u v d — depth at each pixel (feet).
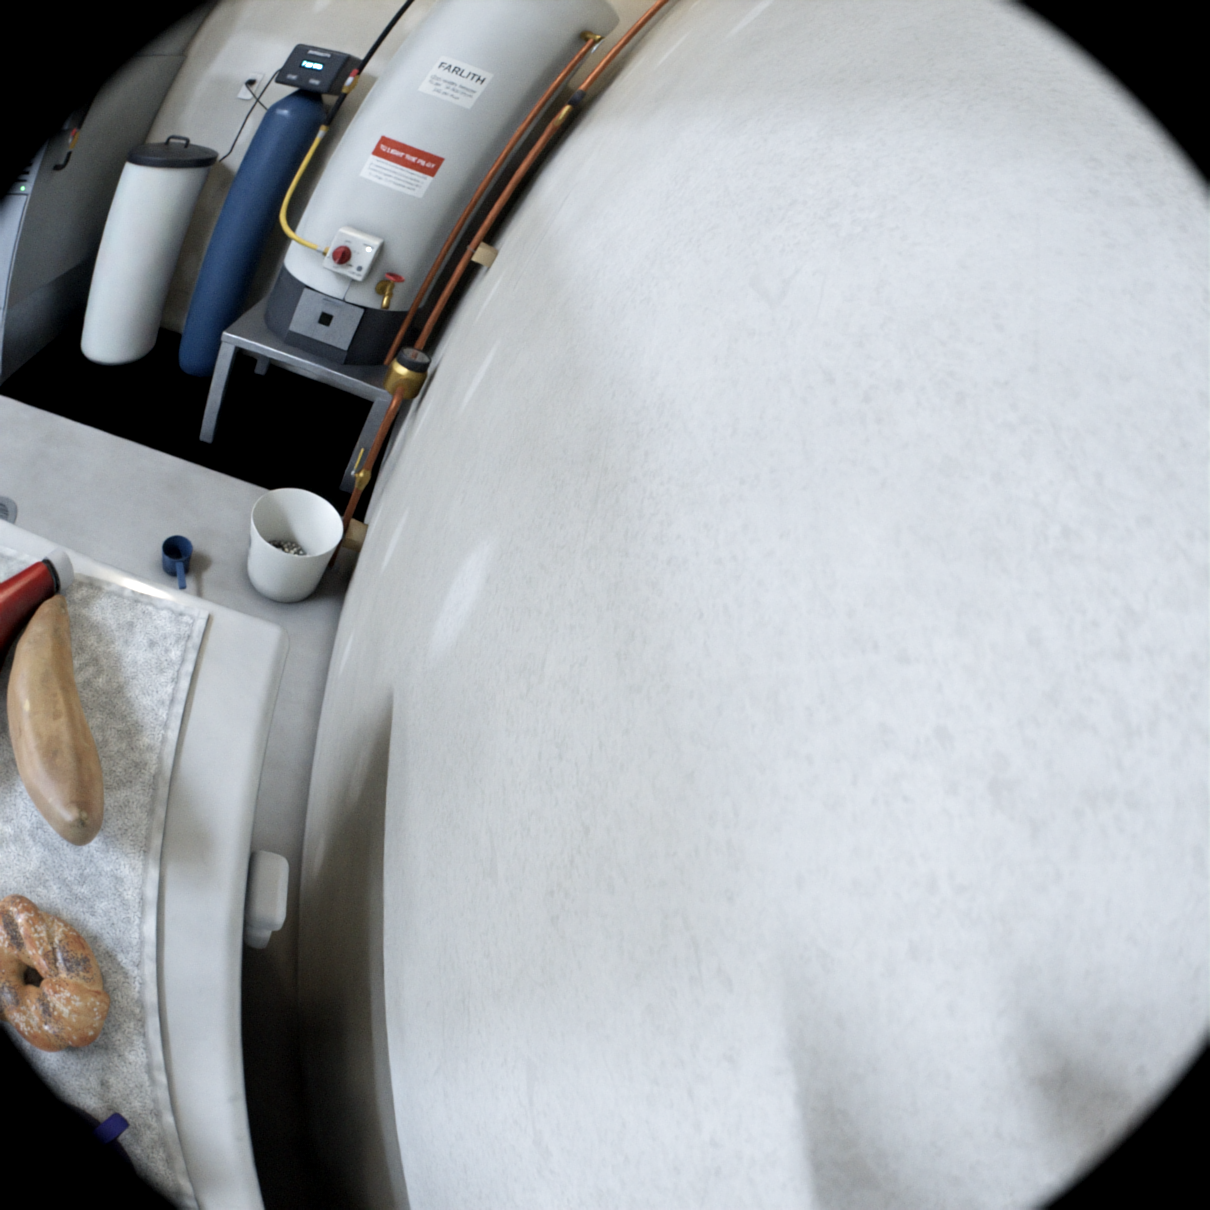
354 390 7.008
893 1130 0.225
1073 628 0.267
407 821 1.258
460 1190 0.583
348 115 4.245
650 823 0.551
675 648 0.605
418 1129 0.775
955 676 0.334
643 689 0.631
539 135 4.966
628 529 0.768
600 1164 0.406
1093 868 0.210
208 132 3.710
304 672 4.206
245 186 3.901
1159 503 0.224
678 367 0.789
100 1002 0.464
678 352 0.803
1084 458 0.277
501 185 5.381
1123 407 0.250
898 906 0.311
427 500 2.297
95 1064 0.391
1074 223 0.277
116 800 0.760
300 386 6.475
